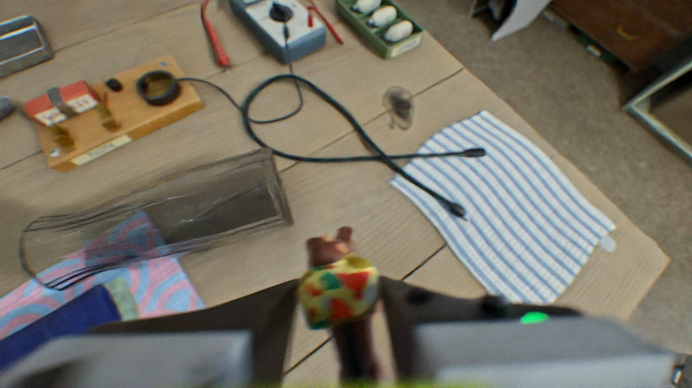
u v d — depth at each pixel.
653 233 1.309
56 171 0.300
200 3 0.421
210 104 0.350
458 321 0.056
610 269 0.305
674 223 1.339
